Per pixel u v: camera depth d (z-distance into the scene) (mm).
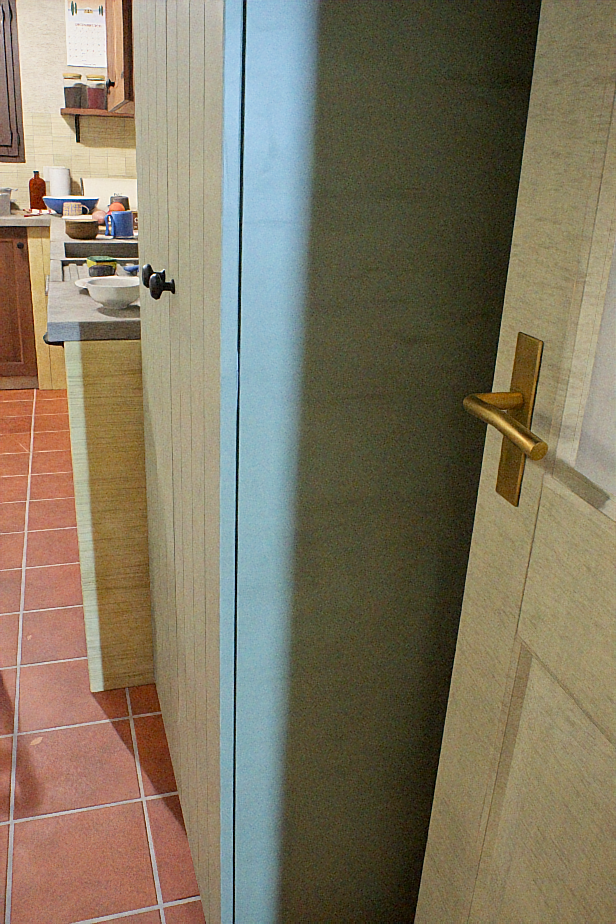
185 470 1037
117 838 1440
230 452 793
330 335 776
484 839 831
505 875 789
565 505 646
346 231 741
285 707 938
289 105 682
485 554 788
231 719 922
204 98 744
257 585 860
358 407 816
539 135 647
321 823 1033
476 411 653
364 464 844
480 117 739
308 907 1091
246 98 669
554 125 625
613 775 614
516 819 764
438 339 815
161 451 1299
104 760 1628
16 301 3912
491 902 833
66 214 3689
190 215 861
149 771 1606
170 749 1550
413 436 850
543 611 688
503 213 784
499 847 815
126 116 4095
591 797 635
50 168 4142
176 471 1128
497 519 760
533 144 657
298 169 706
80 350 1529
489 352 840
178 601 1222
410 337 804
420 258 775
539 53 637
